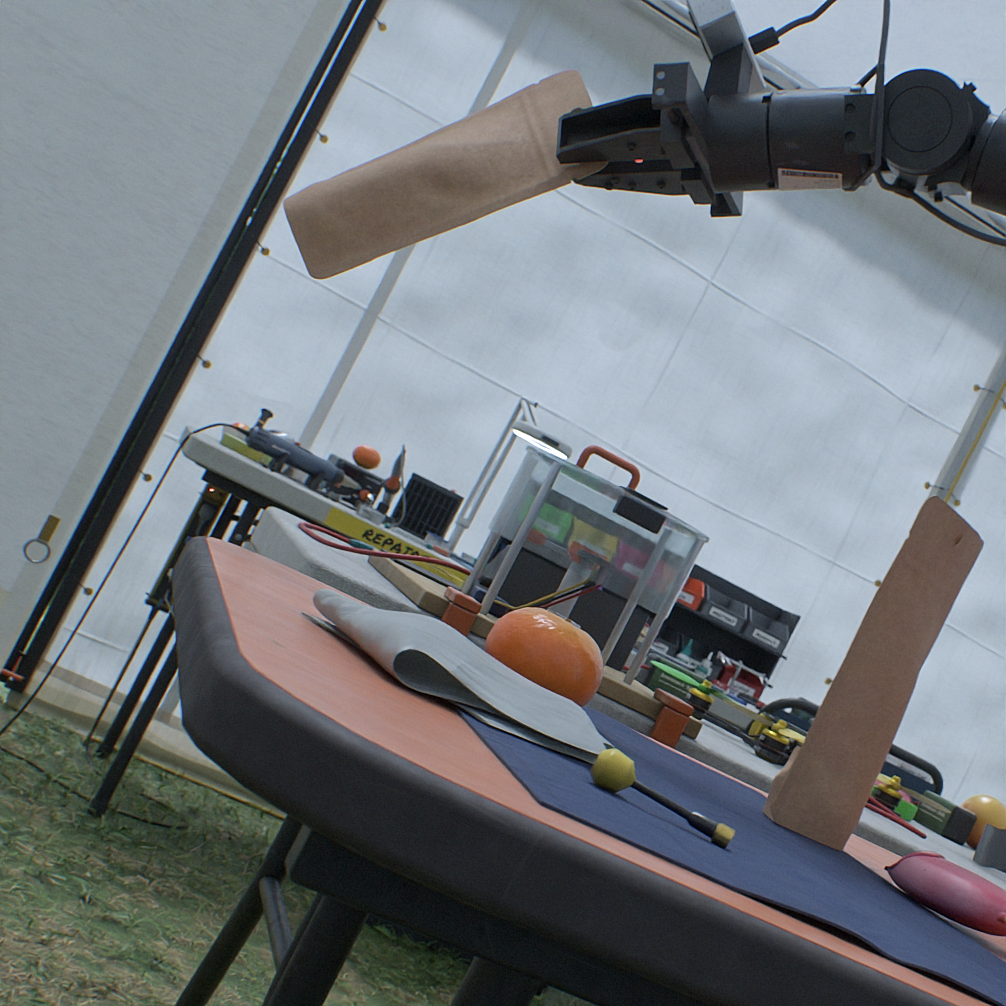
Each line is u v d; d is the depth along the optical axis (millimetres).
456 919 581
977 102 1005
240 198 3930
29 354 3830
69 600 3920
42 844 2987
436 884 520
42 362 3841
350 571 1351
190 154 3883
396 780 517
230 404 3984
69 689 3954
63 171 3802
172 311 3915
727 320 4350
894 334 4503
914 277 4505
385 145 4019
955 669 4707
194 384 3953
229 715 540
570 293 4208
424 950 3567
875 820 1582
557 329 4210
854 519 4547
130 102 3827
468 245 4116
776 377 4415
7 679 3905
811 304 4422
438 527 3909
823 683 4579
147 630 3993
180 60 3849
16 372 3826
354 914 960
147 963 2654
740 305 4357
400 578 1443
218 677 554
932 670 4684
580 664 905
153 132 3851
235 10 3872
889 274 4485
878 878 931
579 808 598
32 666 3914
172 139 3866
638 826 631
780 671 4534
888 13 995
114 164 3834
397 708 634
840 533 4539
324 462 3447
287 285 3989
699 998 555
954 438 4607
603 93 4169
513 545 1393
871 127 995
